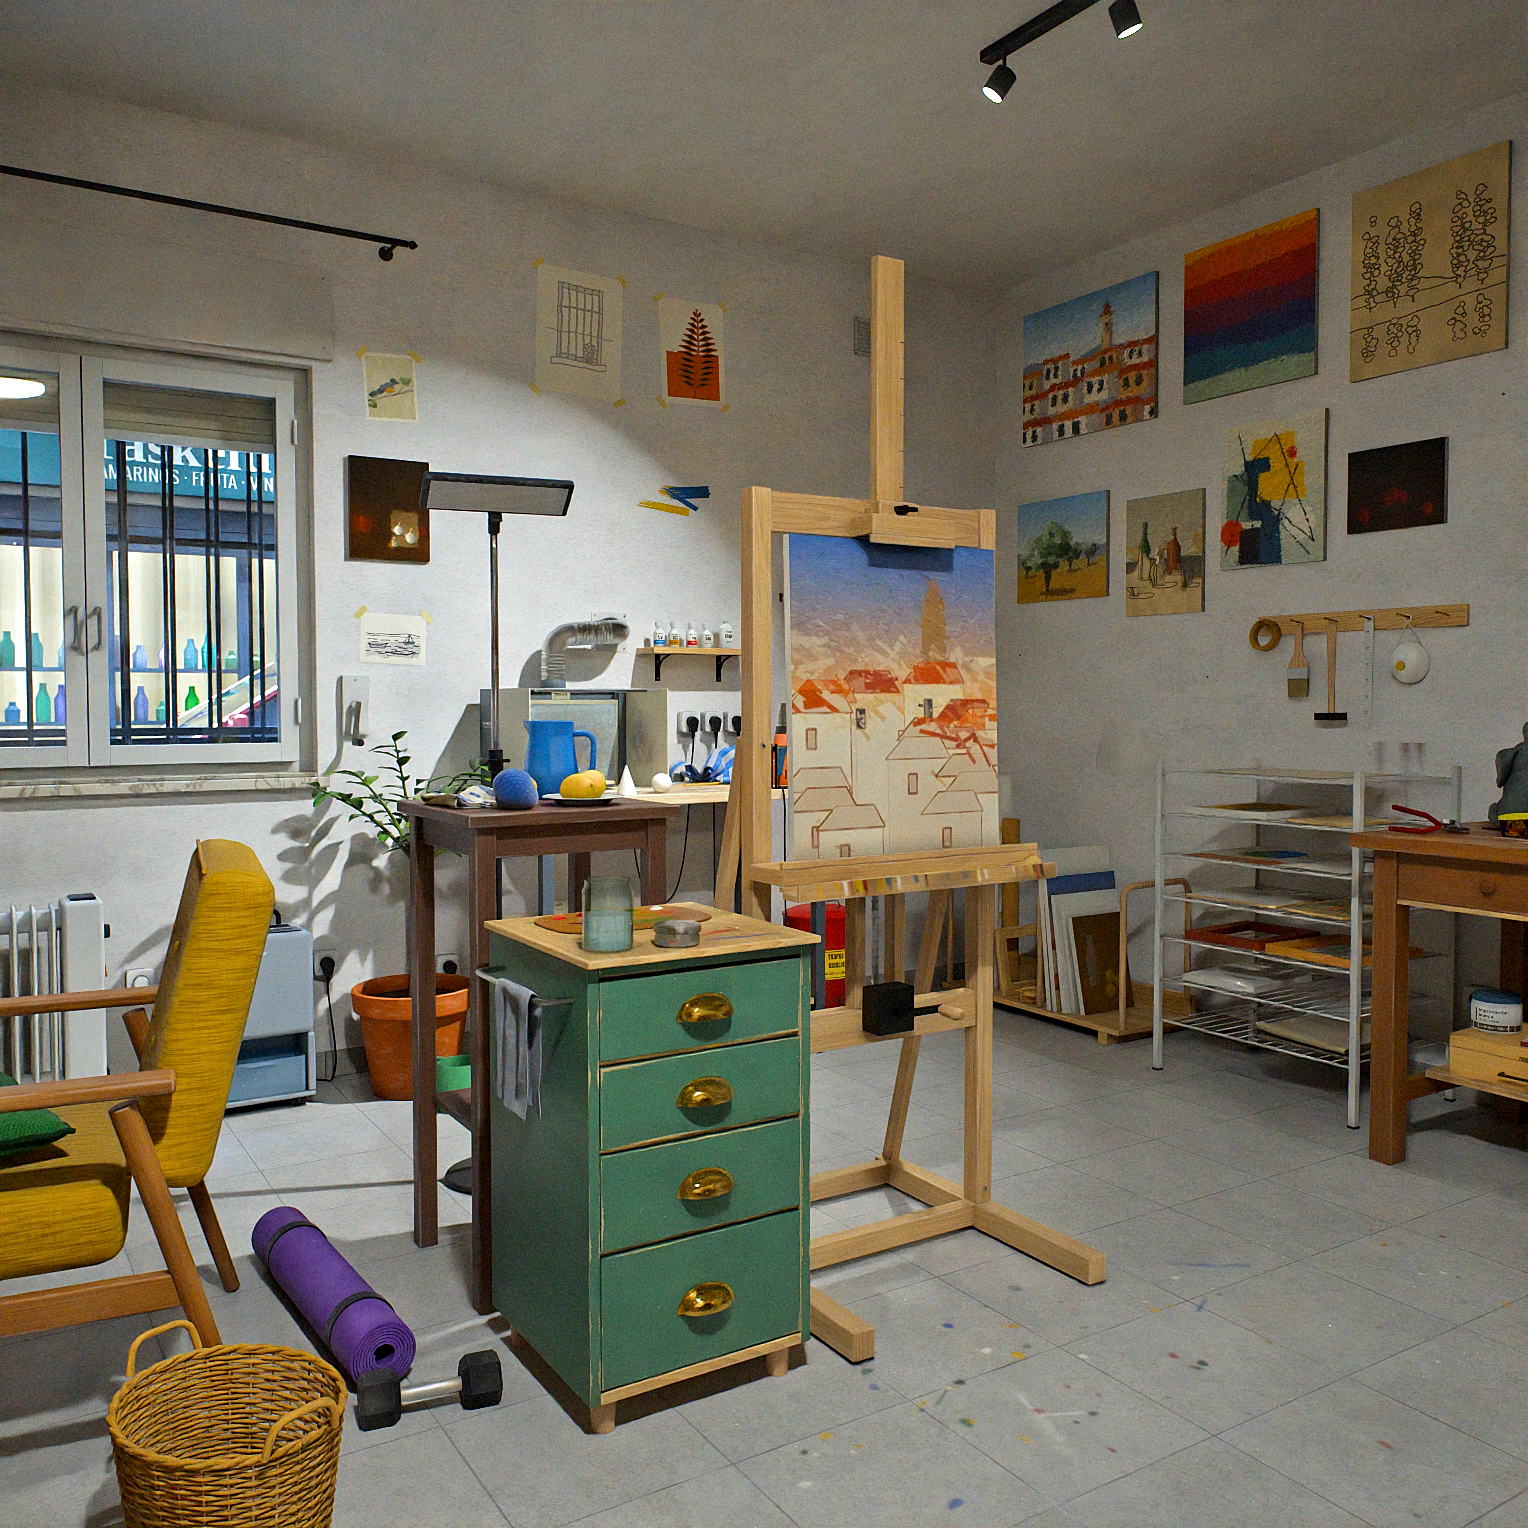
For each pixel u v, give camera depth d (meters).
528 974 2.160
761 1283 2.149
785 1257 2.172
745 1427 2.050
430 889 2.704
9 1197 1.875
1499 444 3.595
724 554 4.630
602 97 3.554
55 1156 2.023
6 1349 2.298
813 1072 4.004
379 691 4.002
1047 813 5.079
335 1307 2.241
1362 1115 3.586
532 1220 2.169
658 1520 1.818
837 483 4.877
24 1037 3.527
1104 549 4.781
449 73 3.418
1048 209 4.368
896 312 2.574
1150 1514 1.830
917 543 2.524
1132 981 4.683
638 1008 2.012
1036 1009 4.588
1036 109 3.629
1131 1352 2.285
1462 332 3.656
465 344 4.109
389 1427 2.051
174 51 3.301
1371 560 3.920
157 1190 1.878
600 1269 1.996
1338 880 4.035
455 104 3.596
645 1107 2.024
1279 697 4.197
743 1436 2.025
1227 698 4.365
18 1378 2.200
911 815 2.586
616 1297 2.008
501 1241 2.291
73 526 3.568
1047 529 5.020
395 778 4.037
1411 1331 2.360
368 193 3.936
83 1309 1.852
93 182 3.437
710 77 3.441
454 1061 3.706
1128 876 4.742
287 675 3.877
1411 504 3.792
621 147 3.876
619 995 1.994
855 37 3.234
